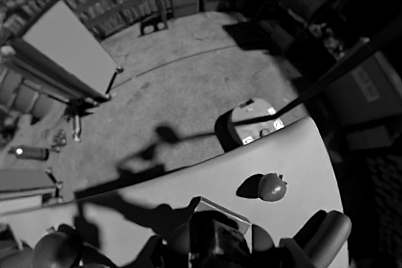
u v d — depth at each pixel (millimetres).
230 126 731
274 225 82
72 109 961
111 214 95
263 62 964
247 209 89
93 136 924
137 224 91
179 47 1084
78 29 477
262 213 86
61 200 764
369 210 493
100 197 101
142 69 1051
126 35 1282
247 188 93
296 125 103
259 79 920
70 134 965
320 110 808
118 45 1234
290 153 96
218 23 1165
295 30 928
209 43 1068
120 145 877
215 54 1020
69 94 651
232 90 910
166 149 840
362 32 421
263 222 84
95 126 947
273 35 990
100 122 951
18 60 220
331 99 784
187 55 1042
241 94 896
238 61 981
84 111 1011
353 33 510
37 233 87
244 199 91
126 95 989
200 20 1207
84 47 582
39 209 101
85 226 92
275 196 68
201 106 896
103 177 824
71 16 386
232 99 891
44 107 1038
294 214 82
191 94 928
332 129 756
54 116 1077
